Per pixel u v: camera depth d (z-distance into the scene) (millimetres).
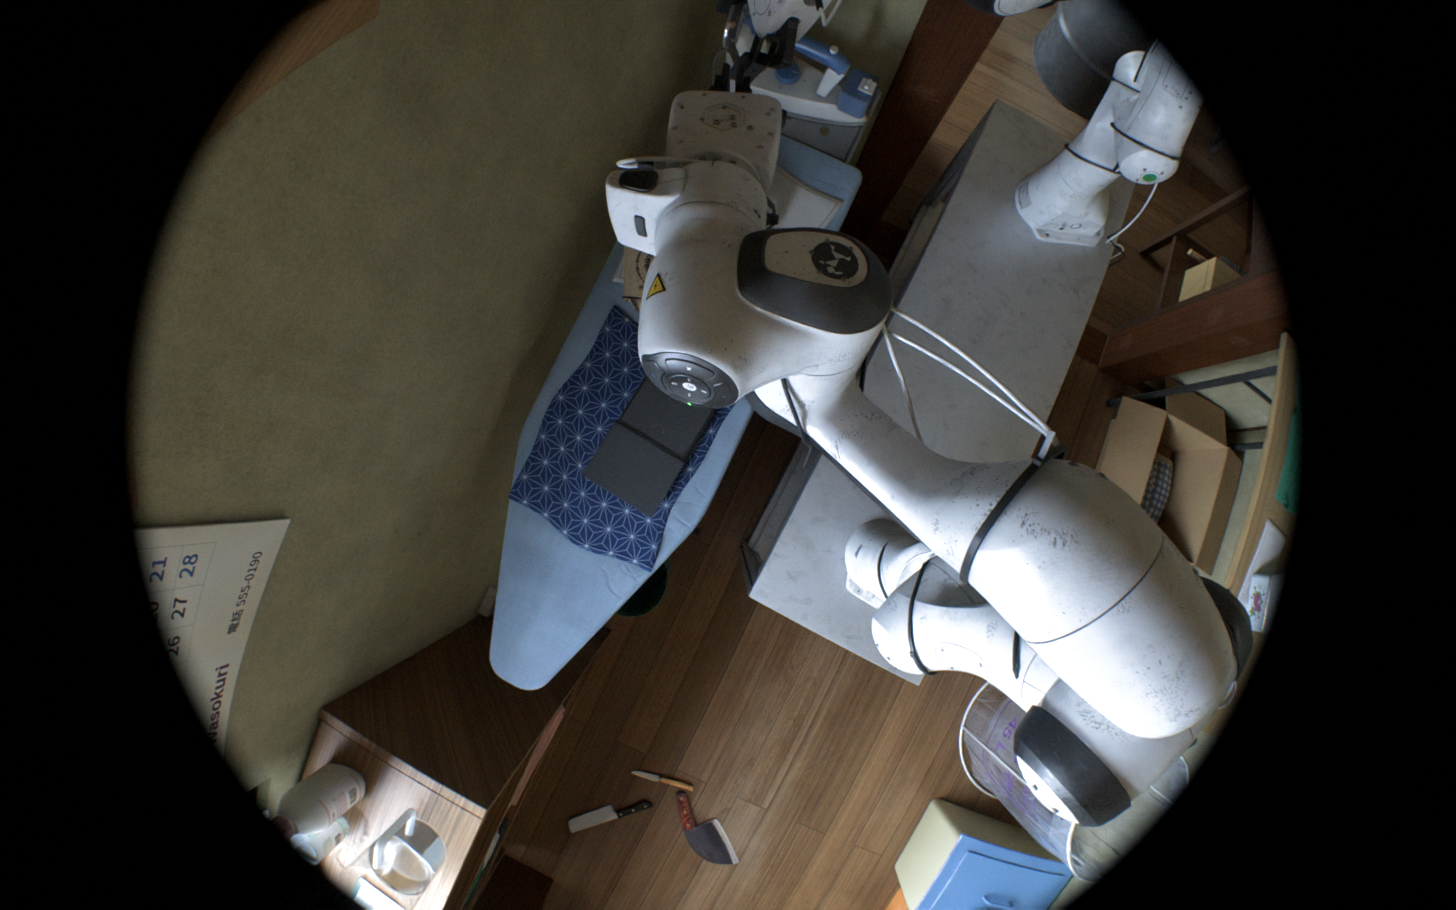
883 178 1274
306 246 387
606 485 803
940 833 1370
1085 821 303
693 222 362
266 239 348
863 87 800
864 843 1499
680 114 434
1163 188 1668
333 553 595
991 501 311
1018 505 294
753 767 1527
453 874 662
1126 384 1605
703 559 1582
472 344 706
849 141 891
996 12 381
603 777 1529
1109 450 1392
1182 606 246
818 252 335
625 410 816
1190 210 1660
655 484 803
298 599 559
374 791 673
